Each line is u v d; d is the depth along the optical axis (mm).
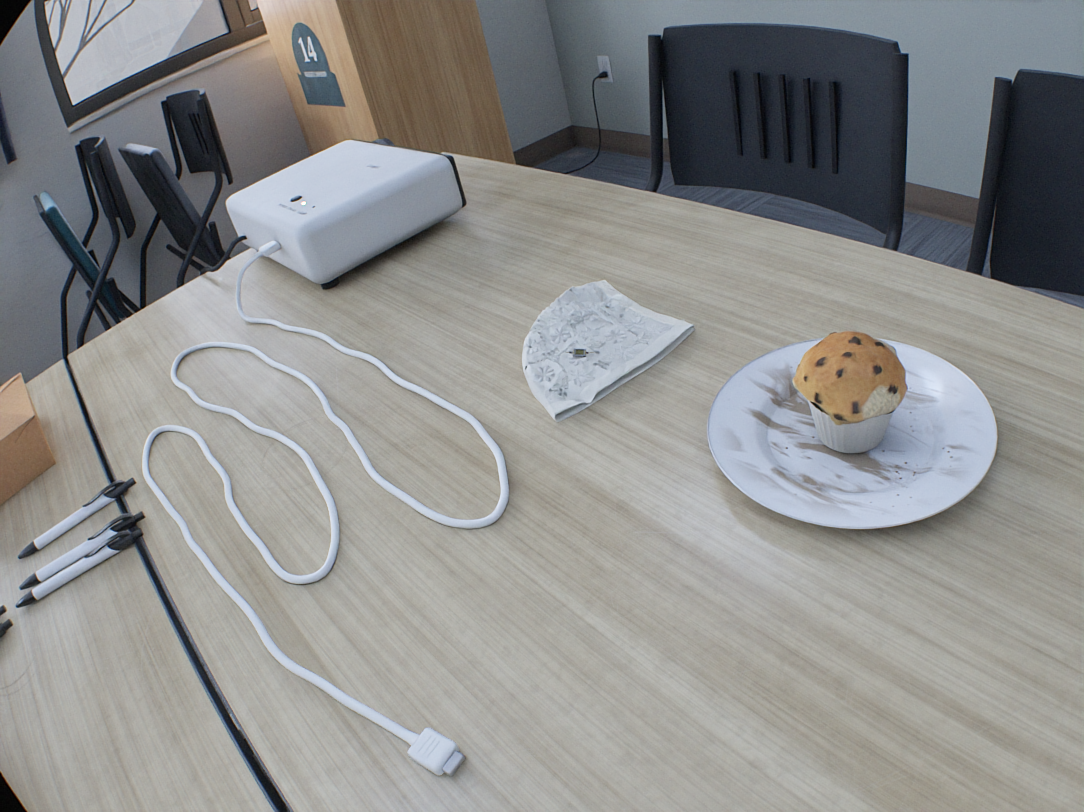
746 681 378
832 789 321
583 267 780
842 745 337
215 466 620
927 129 2094
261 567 517
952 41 1863
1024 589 378
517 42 2985
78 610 513
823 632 391
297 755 389
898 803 307
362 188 859
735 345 617
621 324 652
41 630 500
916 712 341
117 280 2260
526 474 543
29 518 627
